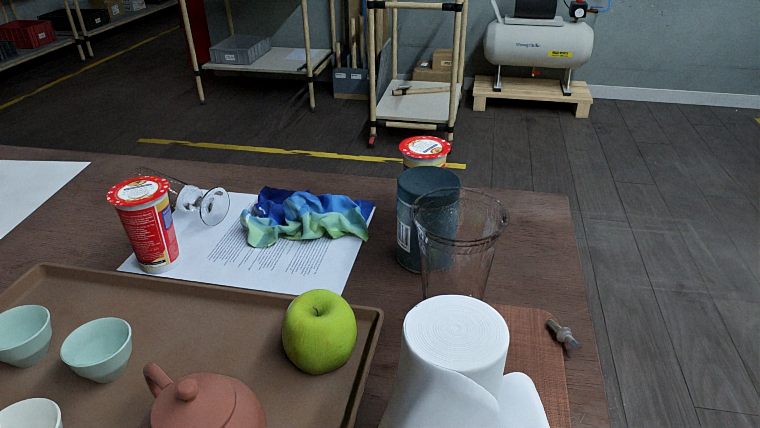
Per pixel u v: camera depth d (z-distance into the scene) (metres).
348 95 3.223
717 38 2.917
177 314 0.579
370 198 0.797
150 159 0.917
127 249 0.690
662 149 2.601
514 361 0.522
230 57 3.073
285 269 0.651
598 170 2.415
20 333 0.534
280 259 0.668
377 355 0.532
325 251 0.682
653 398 1.345
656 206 2.144
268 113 3.047
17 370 0.512
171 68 3.825
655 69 3.075
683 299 1.665
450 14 3.142
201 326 0.564
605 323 1.579
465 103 3.157
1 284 0.630
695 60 3.003
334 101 3.204
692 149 2.599
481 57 3.244
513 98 2.971
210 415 0.376
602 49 3.076
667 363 1.443
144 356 0.528
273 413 0.470
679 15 2.895
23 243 0.704
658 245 1.914
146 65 3.899
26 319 0.535
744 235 1.962
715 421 1.283
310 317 0.486
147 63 3.943
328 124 2.899
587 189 2.267
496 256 0.671
